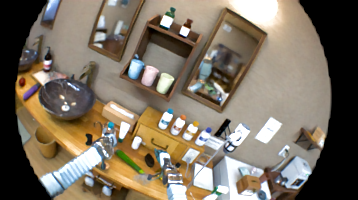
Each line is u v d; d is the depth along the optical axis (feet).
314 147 3.105
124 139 3.008
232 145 2.475
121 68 3.218
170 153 3.022
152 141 2.975
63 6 2.778
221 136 3.448
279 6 2.097
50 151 3.326
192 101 3.235
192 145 2.864
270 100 2.912
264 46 2.531
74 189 3.170
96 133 2.758
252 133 3.286
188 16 2.597
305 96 2.673
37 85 2.593
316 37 2.037
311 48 2.211
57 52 3.345
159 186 2.379
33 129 3.765
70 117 2.230
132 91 3.384
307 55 2.315
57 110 2.506
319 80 2.411
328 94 2.424
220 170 3.280
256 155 3.514
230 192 2.419
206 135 2.818
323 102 2.559
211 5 2.437
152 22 2.447
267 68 2.681
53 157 3.587
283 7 2.074
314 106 2.685
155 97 3.344
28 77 2.693
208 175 3.050
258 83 2.835
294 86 2.669
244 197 2.373
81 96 3.094
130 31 2.819
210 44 2.680
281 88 2.761
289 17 2.125
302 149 3.213
